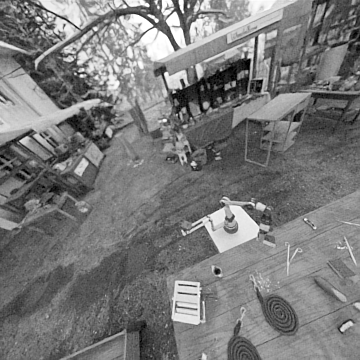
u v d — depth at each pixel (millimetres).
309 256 932
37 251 3034
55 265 2570
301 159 2442
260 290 892
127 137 7301
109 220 2979
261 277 936
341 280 809
